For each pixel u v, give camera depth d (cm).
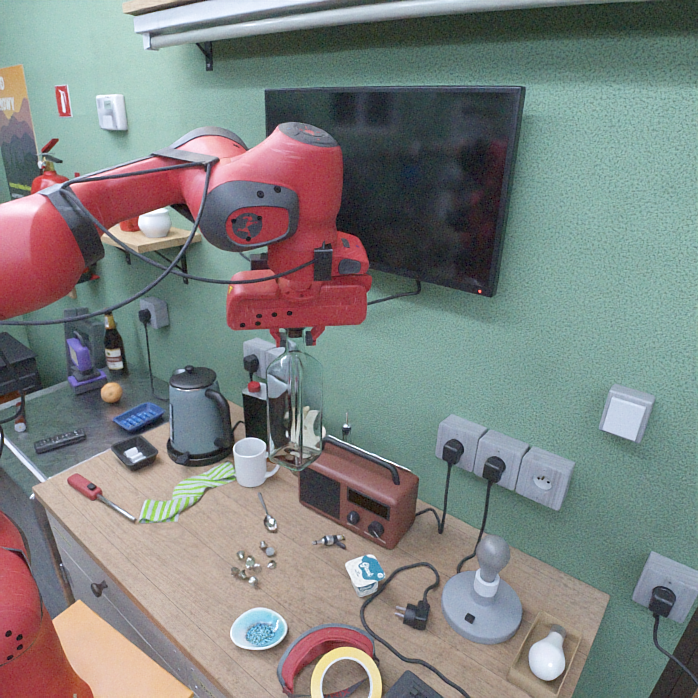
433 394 108.1
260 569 98.7
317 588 96.0
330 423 132.4
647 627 93.1
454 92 77.5
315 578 98.1
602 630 99.7
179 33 103.9
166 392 172.3
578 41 70.6
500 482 98.1
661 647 84.3
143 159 57.9
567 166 77.2
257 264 72.0
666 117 67.0
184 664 91.5
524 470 93.8
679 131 66.6
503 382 96.5
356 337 116.9
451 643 86.1
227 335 149.1
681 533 83.6
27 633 58.2
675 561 85.5
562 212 79.9
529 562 103.0
